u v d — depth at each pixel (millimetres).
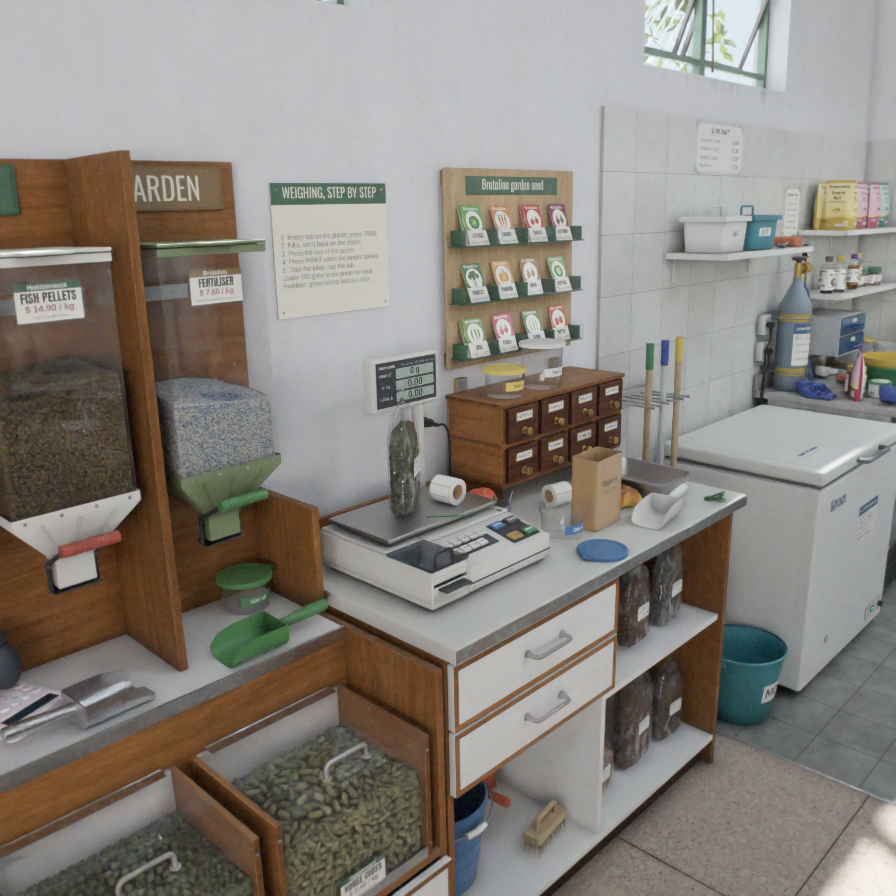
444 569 1727
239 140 1786
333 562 1935
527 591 1828
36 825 1363
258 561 1968
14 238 1472
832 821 2388
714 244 2938
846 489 2927
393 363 2014
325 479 2117
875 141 4221
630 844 2329
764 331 3664
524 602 1777
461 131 2240
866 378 3608
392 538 1820
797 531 2838
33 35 1464
